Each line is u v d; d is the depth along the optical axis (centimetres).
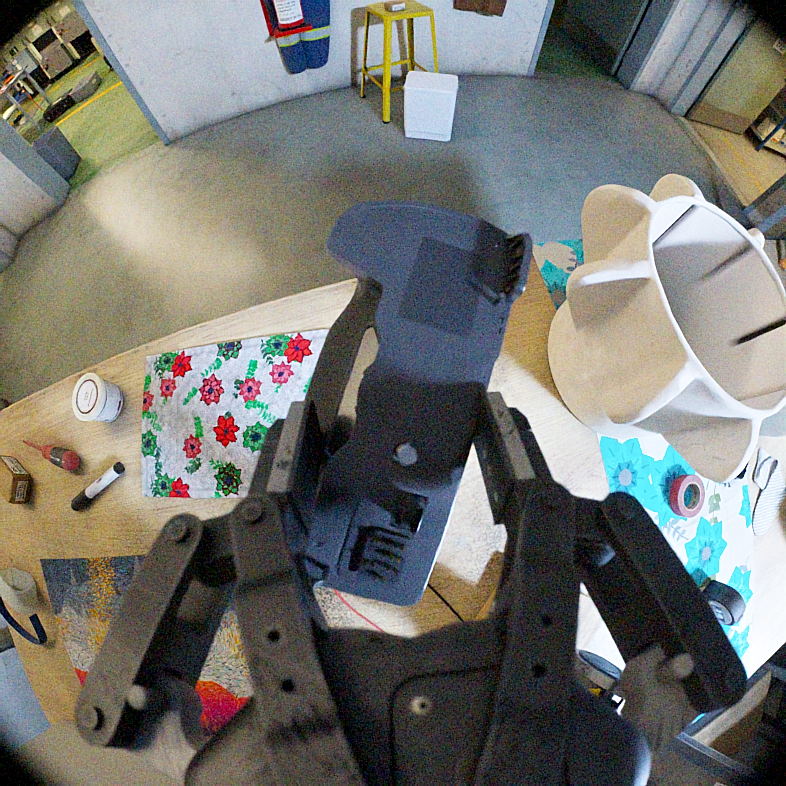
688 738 12.0
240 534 6.8
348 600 36.8
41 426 41.3
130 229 151.9
